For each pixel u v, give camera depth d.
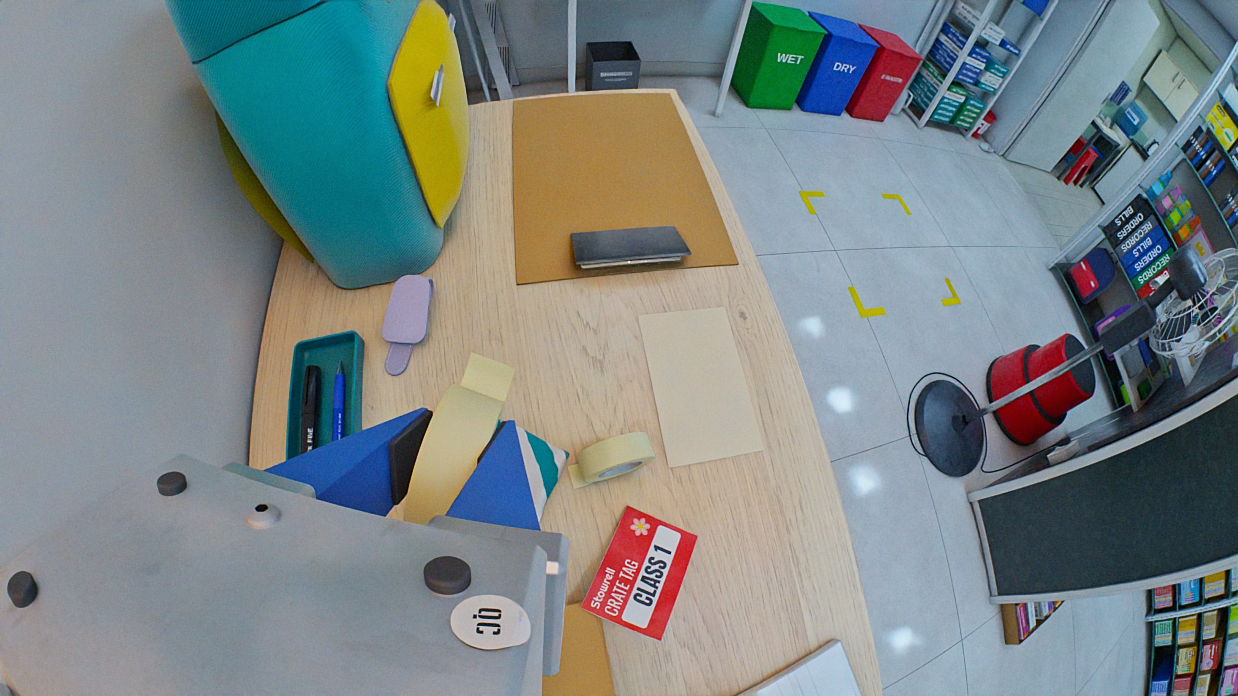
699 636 0.298
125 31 0.101
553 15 1.658
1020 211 2.078
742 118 1.985
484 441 0.126
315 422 0.324
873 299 1.578
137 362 0.185
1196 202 0.804
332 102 0.214
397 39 0.261
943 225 1.846
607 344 0.393
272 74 0.175
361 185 0.285
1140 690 0.752
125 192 0.160
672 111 0.544
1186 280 0.391
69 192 0.100
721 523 0.337
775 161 1.860
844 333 1.497
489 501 0.091
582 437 0.357
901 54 1.694
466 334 0.386
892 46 1.694
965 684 0.972
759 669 0.288
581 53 1.891
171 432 0.216
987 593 1.116
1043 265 1.885
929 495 1.265
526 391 0.369
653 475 0.349
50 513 0.078
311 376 0.334
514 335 0.389
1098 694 0.834
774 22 1.554
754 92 1.936
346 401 0.346
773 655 0.293
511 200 0.456
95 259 0.137
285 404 0.340
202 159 0.254
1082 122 1.876
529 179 0.467
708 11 1.754
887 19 1.771
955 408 1.360
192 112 0.224
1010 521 1.061
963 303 1.639
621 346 0.393
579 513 0.332
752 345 0.405
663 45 1.923
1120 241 1.307
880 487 1.268
